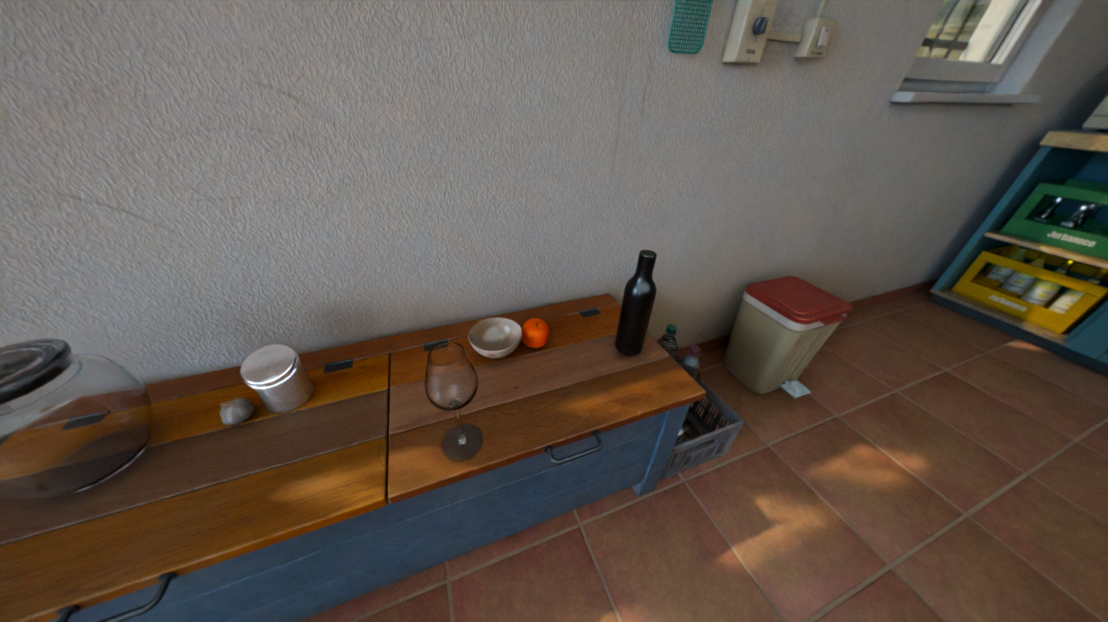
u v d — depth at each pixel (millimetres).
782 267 1381
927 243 1721
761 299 1197
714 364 1461
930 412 1266
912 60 1040
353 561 651
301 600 658
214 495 539
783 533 913
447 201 775
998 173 1599
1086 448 1149
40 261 587
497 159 764
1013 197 1577
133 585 448
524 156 782
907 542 900
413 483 559
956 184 1517
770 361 1224
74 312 642
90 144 536
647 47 750
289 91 584
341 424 652
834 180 1209
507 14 632
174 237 635
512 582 816
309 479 562
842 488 1018
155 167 576
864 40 940
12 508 520
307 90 591
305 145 631
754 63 819
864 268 1627
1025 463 1099
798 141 1052
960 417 1248
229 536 492
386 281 824
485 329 848
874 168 1253
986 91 1378
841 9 866
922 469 1074
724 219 1118
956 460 1103
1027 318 1636
